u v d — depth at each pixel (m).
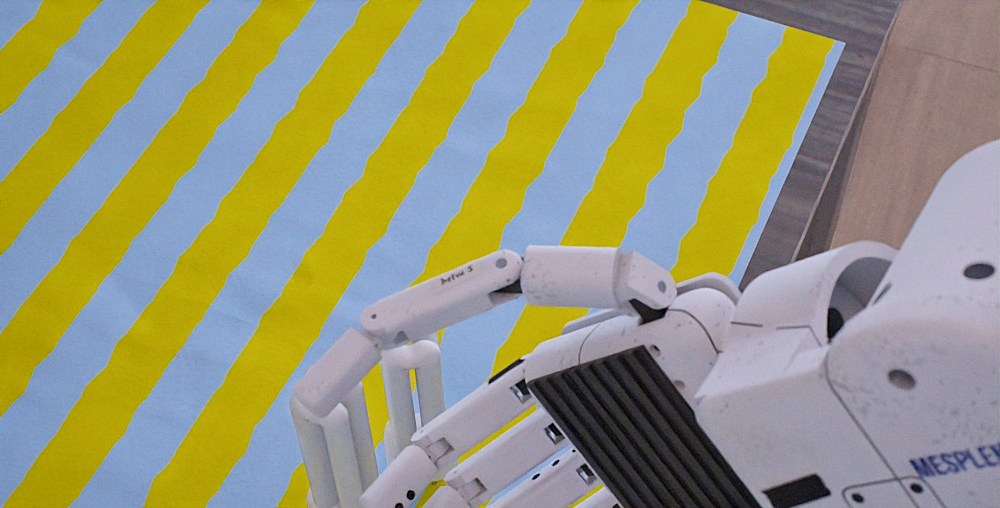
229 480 0.750
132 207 0.862
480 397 0.523
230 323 0.810
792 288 0.427
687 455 0.482
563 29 0.945
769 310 0.429
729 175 0.868
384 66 0.927
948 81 2.006
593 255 0.461
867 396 0.368
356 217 0.853
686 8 0.954
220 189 0.869
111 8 0.965
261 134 0.894
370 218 0.852
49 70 0.932
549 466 0.538
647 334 0.467
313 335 0.804
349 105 0.907
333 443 0.638
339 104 0.907
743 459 0.407
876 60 0.932
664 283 0.466
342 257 0.835
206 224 0.852
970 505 0.372
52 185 0.873
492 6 0.957
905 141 1.942
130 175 0.877
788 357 0.402
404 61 0.929
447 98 0.909
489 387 0.524
